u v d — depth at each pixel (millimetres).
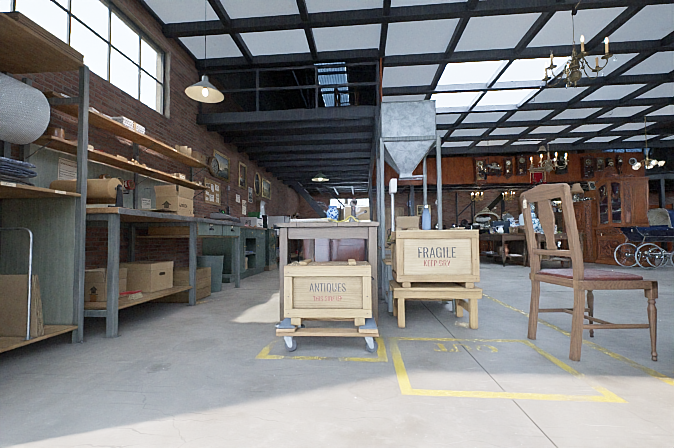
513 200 11872
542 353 1785
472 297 2286
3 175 1708
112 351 1875
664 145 8773
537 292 2043
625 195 7013
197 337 2131
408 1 3582
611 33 4020
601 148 8920
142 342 2036
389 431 1078
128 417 1175
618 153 9679
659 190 9580
